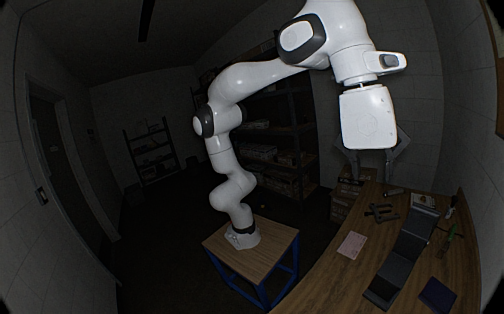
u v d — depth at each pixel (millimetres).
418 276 215
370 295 255
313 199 1922
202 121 489
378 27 804
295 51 232
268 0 1477
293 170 1678
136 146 3112
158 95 3271
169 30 1702
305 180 1972
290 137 2130
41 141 701
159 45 2032
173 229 1880
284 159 1796
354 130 230
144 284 1044
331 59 215
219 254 735
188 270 1237
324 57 253
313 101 1645
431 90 658
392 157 198
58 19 416
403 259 241
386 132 187
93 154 1911
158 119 3363
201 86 2788
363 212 600
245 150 2387
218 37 2435
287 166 1761
